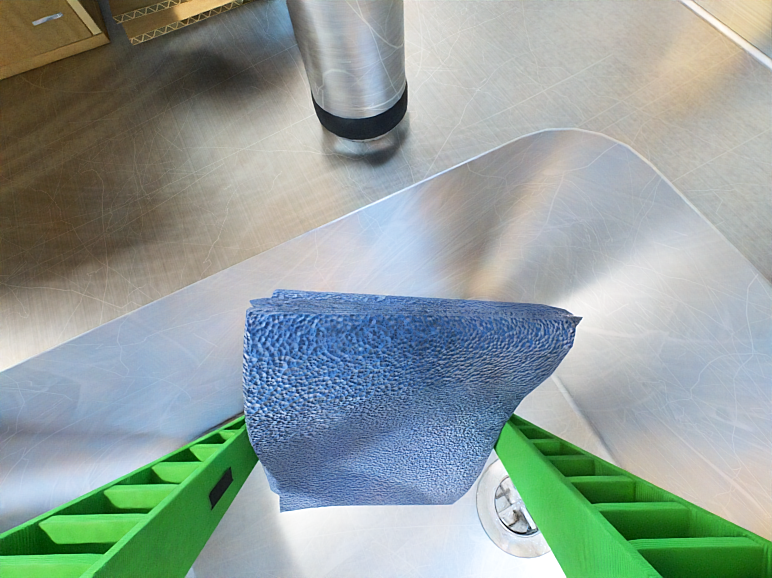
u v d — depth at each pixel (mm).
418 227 221
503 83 204
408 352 72
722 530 61
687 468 260
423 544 336
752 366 180
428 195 196
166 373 225
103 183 187
